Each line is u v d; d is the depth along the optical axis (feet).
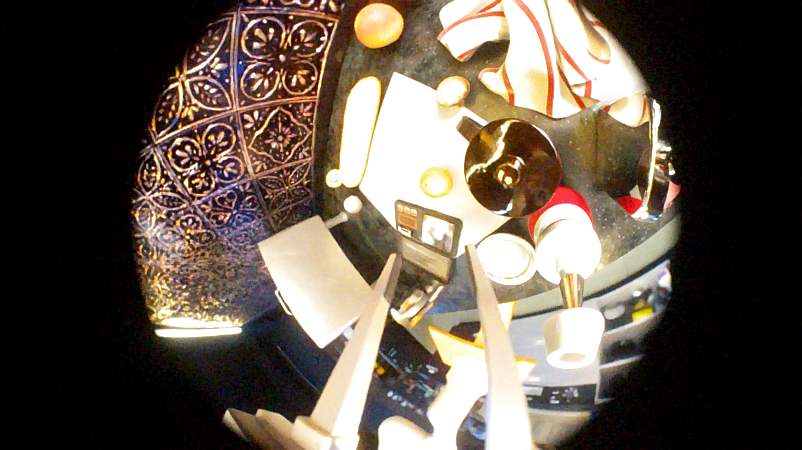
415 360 10.022
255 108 0.673
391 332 10.801
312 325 1.022
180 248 0.588
